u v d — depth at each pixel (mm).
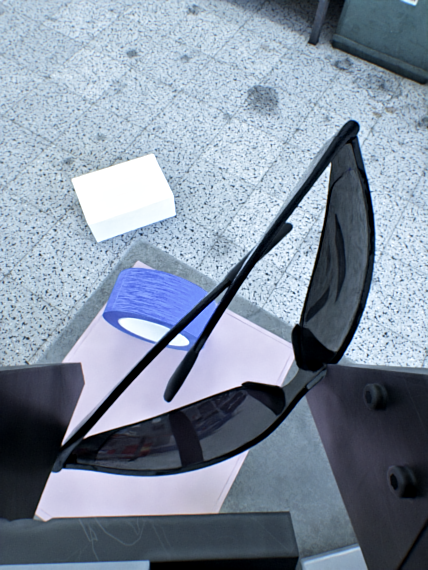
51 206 1526
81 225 1496
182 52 1910
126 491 398
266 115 1761
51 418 111
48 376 108
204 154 1657
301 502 401
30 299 1367
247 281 1424
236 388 151
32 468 98
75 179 1423
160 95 1788
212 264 1448
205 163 1638
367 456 91
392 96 1837
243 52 1926
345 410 104
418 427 70
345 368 105
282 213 108
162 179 1437
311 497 404
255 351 462
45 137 1665
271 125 1737
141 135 1688
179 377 128
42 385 104
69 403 126
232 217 1534
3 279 1394
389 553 80
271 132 1721
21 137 1660
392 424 80
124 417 427
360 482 95
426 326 1377
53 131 1680
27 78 1802
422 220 1559
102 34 1943
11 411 86
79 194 1397
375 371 87
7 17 1970
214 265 1446
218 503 397
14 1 2022
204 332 116
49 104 1742
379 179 1635
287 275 1440
